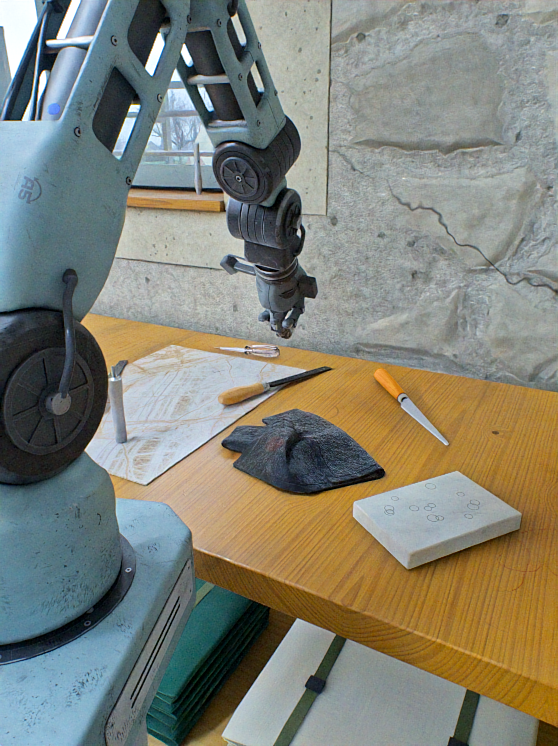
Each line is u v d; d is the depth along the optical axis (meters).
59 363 0.389
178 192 1.405
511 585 0.565
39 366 0.376
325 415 0.914
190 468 0.769
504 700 0.490
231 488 0.724
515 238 0.976
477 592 0.556
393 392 0.965
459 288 1.045
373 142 1.037
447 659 0.505
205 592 1.277
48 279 0.389
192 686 1.101
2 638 0.407
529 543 0.623
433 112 0.975
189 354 1.176
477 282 1.027
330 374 1.076
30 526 0.388
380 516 0.632
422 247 1.053
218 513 0.676
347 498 0.702
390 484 0.730
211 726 1.134
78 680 0.390
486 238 0.997
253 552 0.611
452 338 1.080
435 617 0.528
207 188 1.431
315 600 0.558
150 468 0.766
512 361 1.042
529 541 0.626
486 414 0.914
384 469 0.763
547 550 0.613
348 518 0.665
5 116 0.420
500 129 0.936
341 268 1.142
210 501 0.698
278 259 0.747
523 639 0.505
